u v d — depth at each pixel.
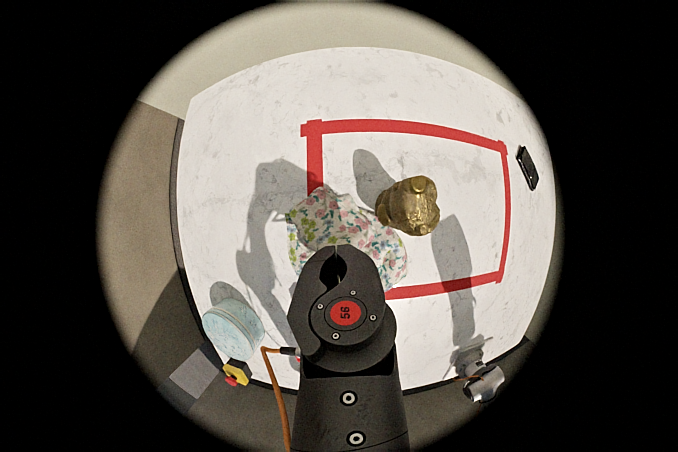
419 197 0.129
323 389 0.053
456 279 0.252
